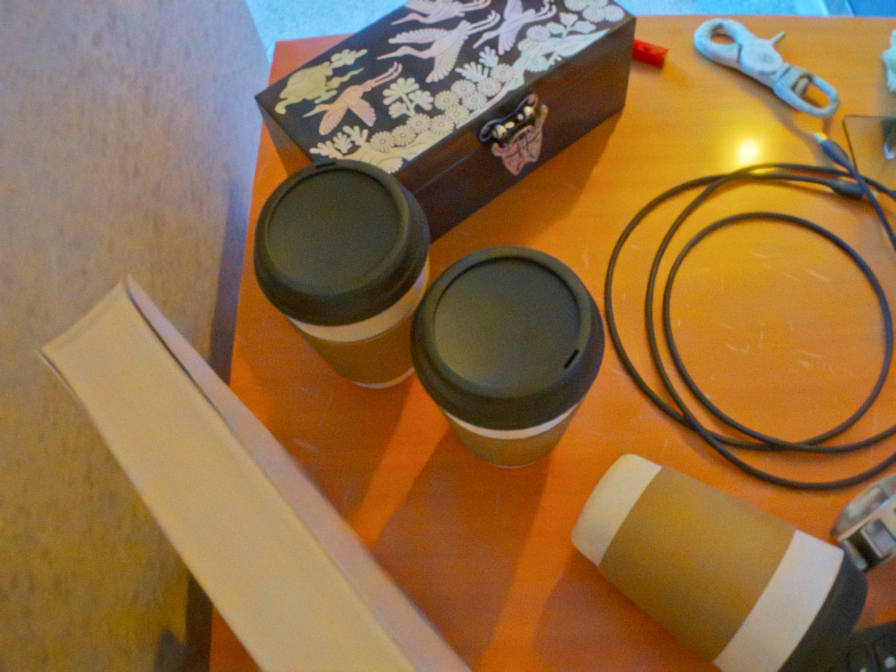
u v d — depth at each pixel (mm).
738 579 260
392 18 377
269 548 150
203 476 158
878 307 364
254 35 562
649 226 394
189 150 434
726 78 434
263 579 148
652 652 305
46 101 283
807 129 414
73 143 305
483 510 338
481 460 348
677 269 378
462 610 320
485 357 254
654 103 428
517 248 270
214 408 167
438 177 357
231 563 149
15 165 262
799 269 377
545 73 353
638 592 282
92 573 299
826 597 248
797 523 323
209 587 148
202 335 445
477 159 368
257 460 158
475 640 314
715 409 345
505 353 254
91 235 320
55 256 290
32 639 250
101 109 329
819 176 400
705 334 366
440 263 393
